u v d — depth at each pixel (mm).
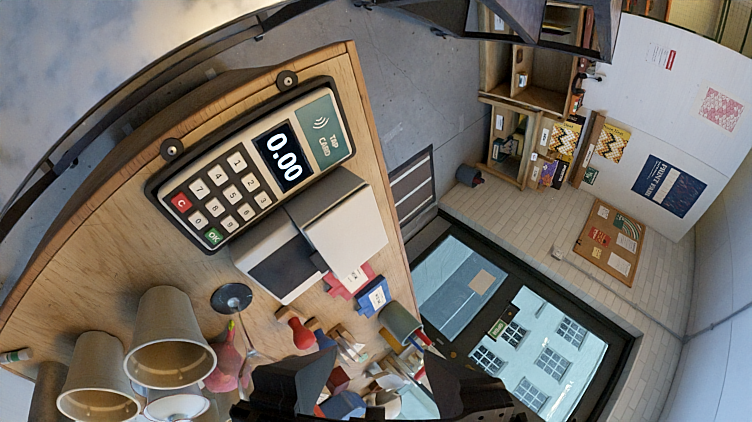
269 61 851
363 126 279
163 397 173
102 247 135
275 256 227
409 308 693
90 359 113
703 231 1122
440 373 139
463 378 114
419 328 559
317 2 355
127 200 142
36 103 67
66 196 478
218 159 166
